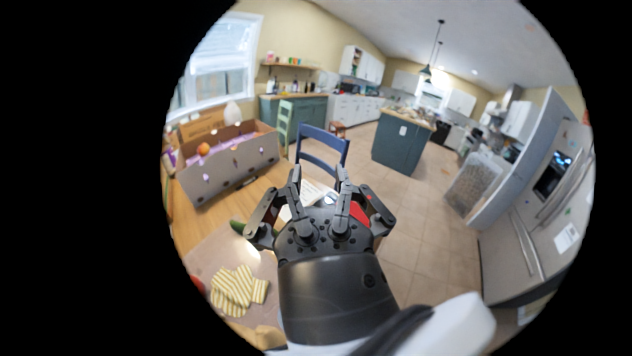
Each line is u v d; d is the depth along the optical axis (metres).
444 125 4.220
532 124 1.342
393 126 1.962
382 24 1.855
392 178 2.073
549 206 0.483
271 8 0.654
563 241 0.242
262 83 1.353
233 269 0.163
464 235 1.383
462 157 3.030
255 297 0.140
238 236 0.243
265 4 0.535
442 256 1.105
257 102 1.437
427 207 1.701
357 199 0.148
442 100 4.436
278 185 0.471
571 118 0.419
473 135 3.070
